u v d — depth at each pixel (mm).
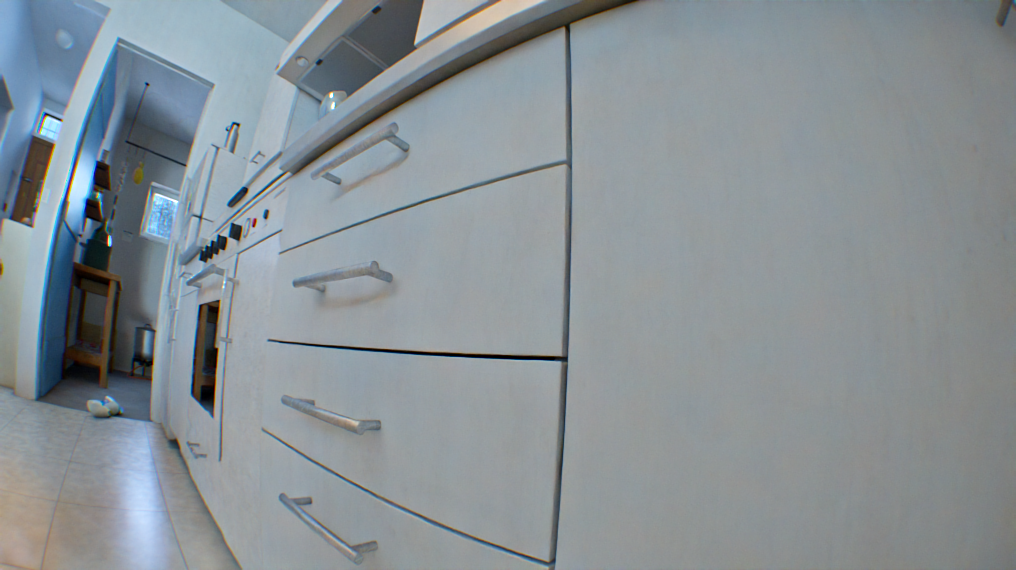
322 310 509
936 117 139
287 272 608
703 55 260
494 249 348
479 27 369
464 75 419
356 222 493
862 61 179
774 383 202
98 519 571
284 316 588
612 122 300
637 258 271
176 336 1431
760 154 226
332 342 480
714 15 257
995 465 85
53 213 1135
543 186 329
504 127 367
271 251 692
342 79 1503
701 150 253
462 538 315
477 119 391
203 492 895
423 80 444
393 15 1186
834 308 185
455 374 349
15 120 1418
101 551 469
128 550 547
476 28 371
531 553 276
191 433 1050
